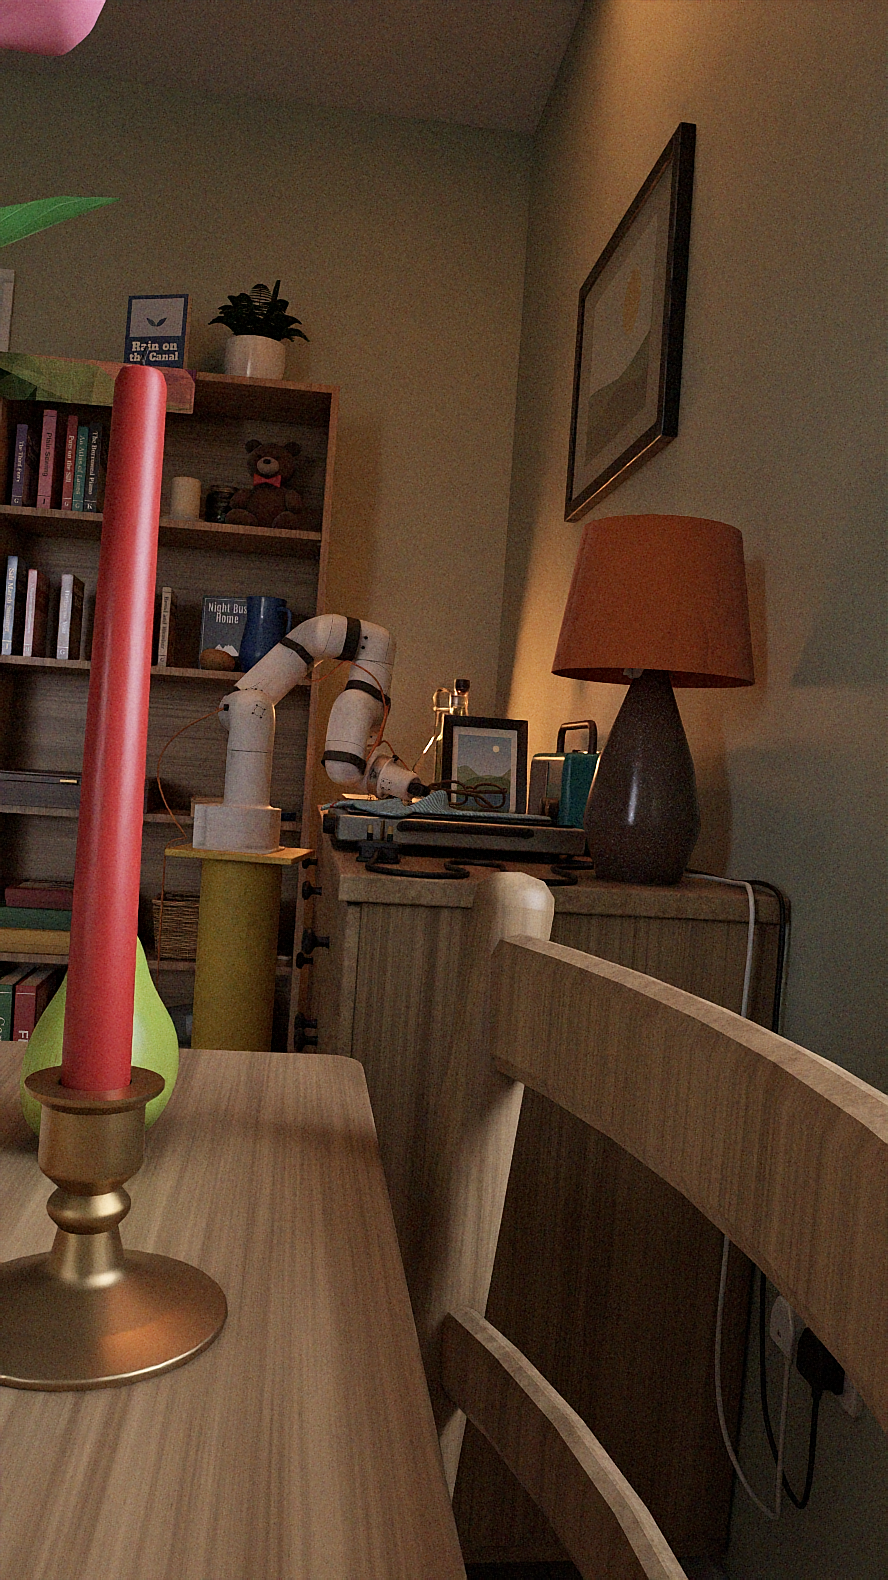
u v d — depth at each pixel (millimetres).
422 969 1124
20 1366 314
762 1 1388
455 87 2848
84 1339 325
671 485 1651
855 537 1072
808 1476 980
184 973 2955
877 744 1007
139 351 2715
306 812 2697
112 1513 261
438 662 3045
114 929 344
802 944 1129
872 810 1008
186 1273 376
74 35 204
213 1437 295
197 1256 404
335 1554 253
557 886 1128
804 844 1140
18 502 2653
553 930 1139
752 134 1401
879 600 1019
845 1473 962
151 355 2709
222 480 2937
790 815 1178
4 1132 516
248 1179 482
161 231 2926
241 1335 350
